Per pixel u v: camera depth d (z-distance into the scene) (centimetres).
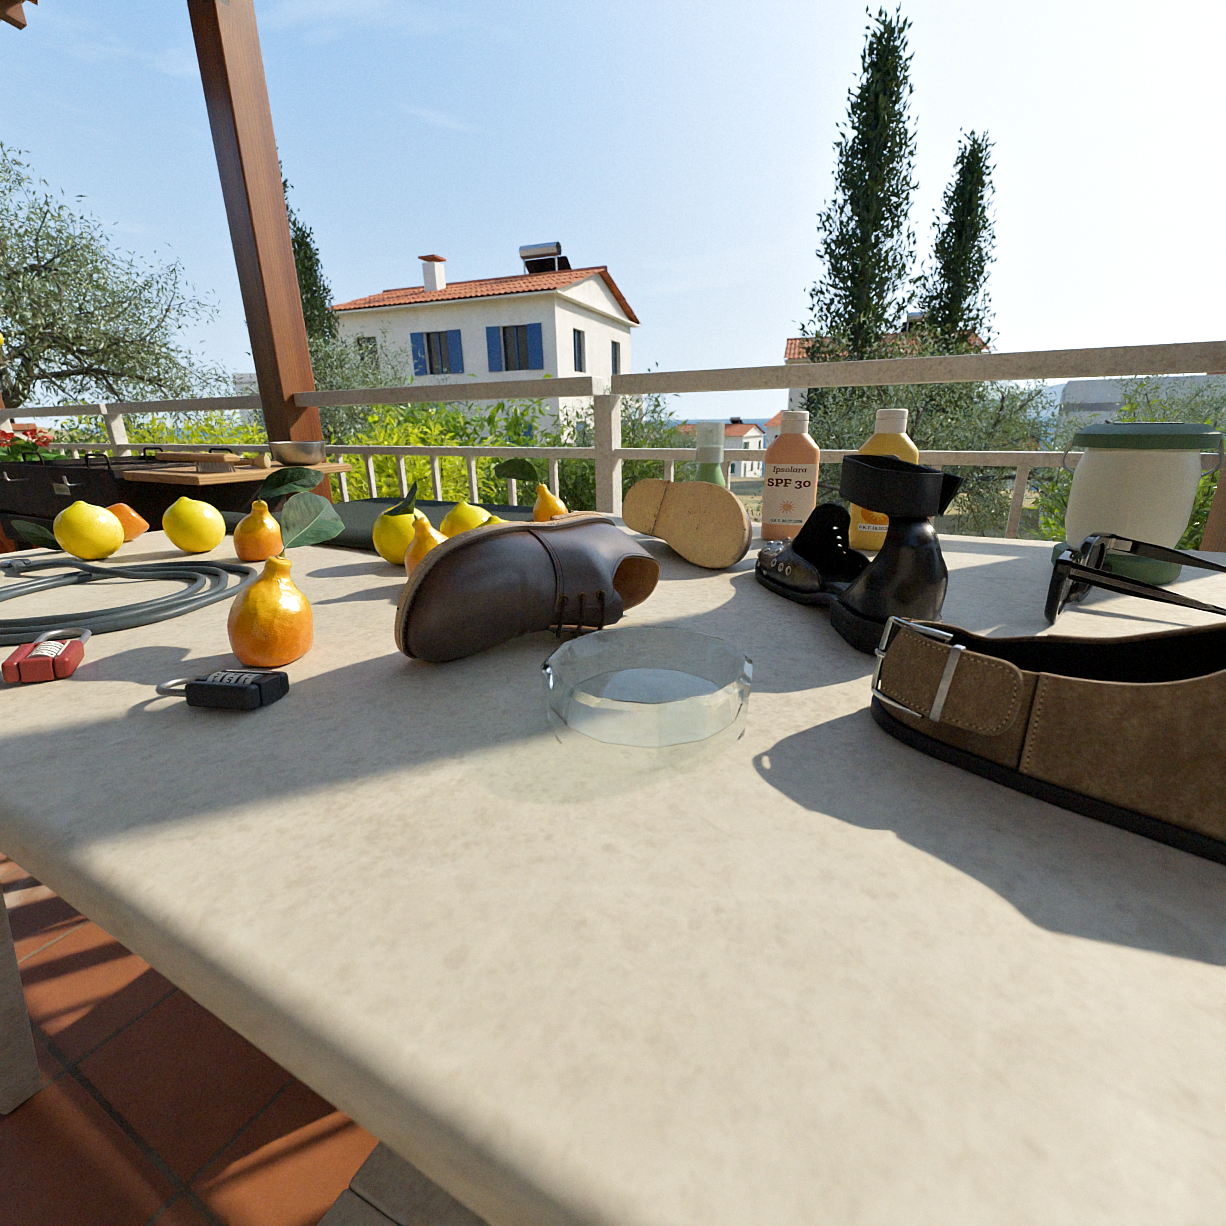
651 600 52.3
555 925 18.7
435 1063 14.7
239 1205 69.4
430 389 133.2
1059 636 27.9
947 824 23.1
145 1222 68.1
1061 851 21.6
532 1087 14.2
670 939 18.2
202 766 27.8
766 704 33.0
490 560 37.5
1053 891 19.8
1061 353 79.7
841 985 16.6
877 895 19.7
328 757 28.4
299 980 17.0
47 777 27.1
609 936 18.3
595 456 118.0
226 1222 67.9
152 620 47.9
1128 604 49.2
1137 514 53.2
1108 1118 13.4
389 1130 14.3
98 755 28.9
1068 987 16.4
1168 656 25.4
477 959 17.6
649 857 21.6
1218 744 20.5
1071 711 23.2
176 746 29.6
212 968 17.8
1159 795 21.7
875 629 38.4
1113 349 77.2
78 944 104.9
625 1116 13.6
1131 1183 12.2
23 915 111.3
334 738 30.1
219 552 75.1
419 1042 15.2
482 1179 13.0
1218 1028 15.3
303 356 157.0
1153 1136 13.0
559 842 22.4
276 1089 81.5
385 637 44.2
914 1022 15.6
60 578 61.5
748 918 18.9
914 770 26.6
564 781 26.2
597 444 117.0
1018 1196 12.1
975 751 26.3
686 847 22.0
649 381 108.3
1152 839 22.0
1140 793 22.1
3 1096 77.9
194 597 53.3
